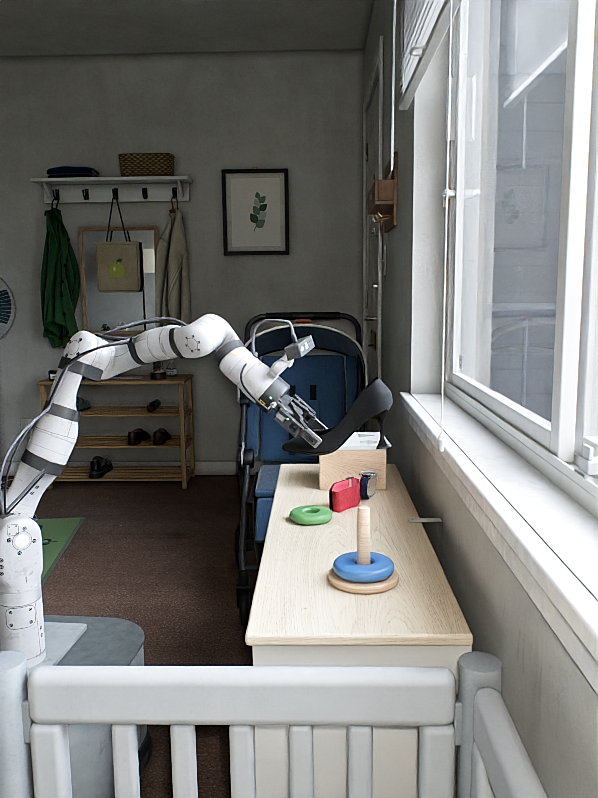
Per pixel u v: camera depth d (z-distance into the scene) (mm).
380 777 1109
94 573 2853
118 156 4095
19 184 4133
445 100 1969
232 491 3996
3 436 4362
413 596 1193
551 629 843
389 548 1415
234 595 2632
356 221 4116
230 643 2274
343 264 4155
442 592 1208
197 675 906
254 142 4064
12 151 4106
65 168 3960
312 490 1831
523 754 743
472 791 879
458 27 1875
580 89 1042
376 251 3295
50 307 4062
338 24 3587
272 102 4029
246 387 1441
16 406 4332
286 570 1310
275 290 4187
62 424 1546
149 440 4174
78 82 4040
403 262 2251
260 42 3834
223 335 1472
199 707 906
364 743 915
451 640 1061
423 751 912
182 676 906
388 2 2648
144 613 2493
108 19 3486
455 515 1429
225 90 4026
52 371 4001
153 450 4352
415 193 2008
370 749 918
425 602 1170
